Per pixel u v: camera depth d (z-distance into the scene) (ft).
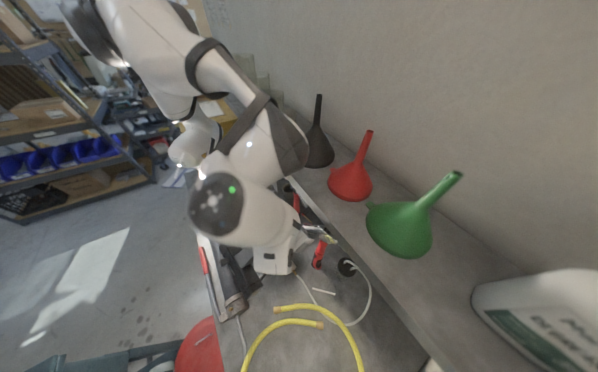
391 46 0.984
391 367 1.486
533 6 0.573
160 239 5.242
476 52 0.720
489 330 0.709
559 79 0.586
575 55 0.546
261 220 0.572
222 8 3.009
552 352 0.567
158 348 2.581
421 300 0.780
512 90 0.680
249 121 0.743
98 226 5.529
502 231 0.891
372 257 0.915
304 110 2.068
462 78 0.788
